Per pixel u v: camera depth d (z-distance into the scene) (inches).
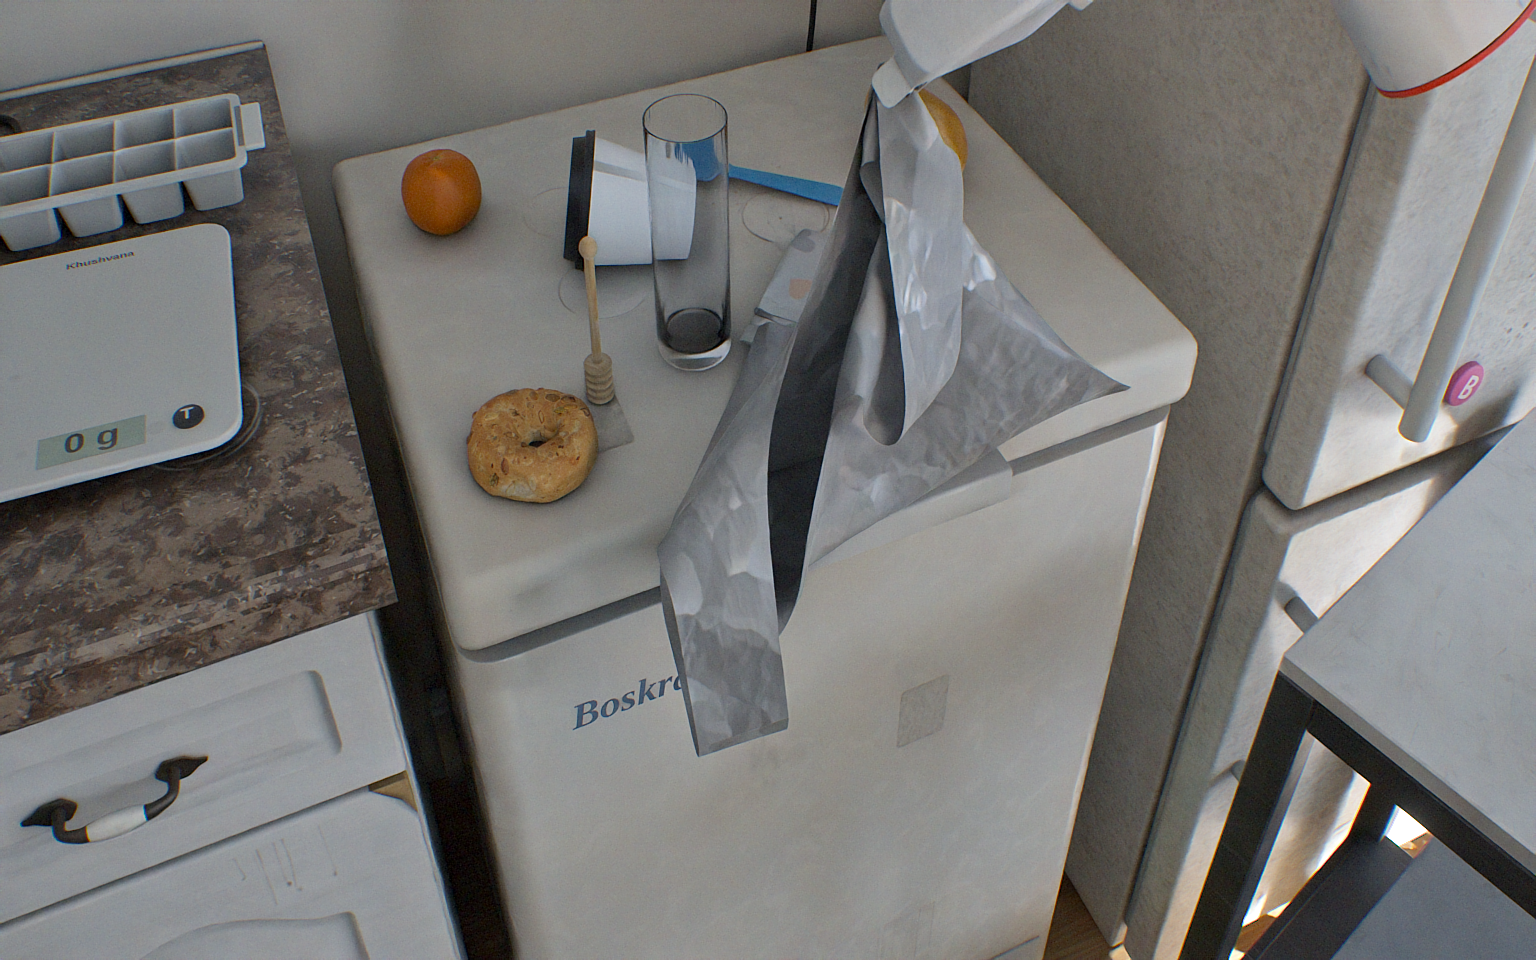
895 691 40.38
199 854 31.61
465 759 51.42
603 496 32.57
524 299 38.23
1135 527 40.98
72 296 33.00
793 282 37.99
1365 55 23.53
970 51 22.12
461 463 33.41
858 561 36.14
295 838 32.56
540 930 39.57
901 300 27.83
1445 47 22.28
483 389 35.43
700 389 35.40
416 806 34.50
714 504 27.86
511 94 48.87
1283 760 36.69
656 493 32.64
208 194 36.66
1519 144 31.98
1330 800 55.77
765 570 28.25
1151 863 54.84
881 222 29.20
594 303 33.32
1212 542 45.65
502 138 44.56
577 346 36.71
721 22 50.87
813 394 31.03
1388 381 37.87
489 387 35.49
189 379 30.73
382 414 54.26
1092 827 59.18
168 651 26.97
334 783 32.07
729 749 38.44
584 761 35.94
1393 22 22.46
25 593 27.13
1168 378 37.06
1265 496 42.88
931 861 47.31
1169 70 42.05
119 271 33.74
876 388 28.84
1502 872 32.08
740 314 37.71
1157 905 55.20
